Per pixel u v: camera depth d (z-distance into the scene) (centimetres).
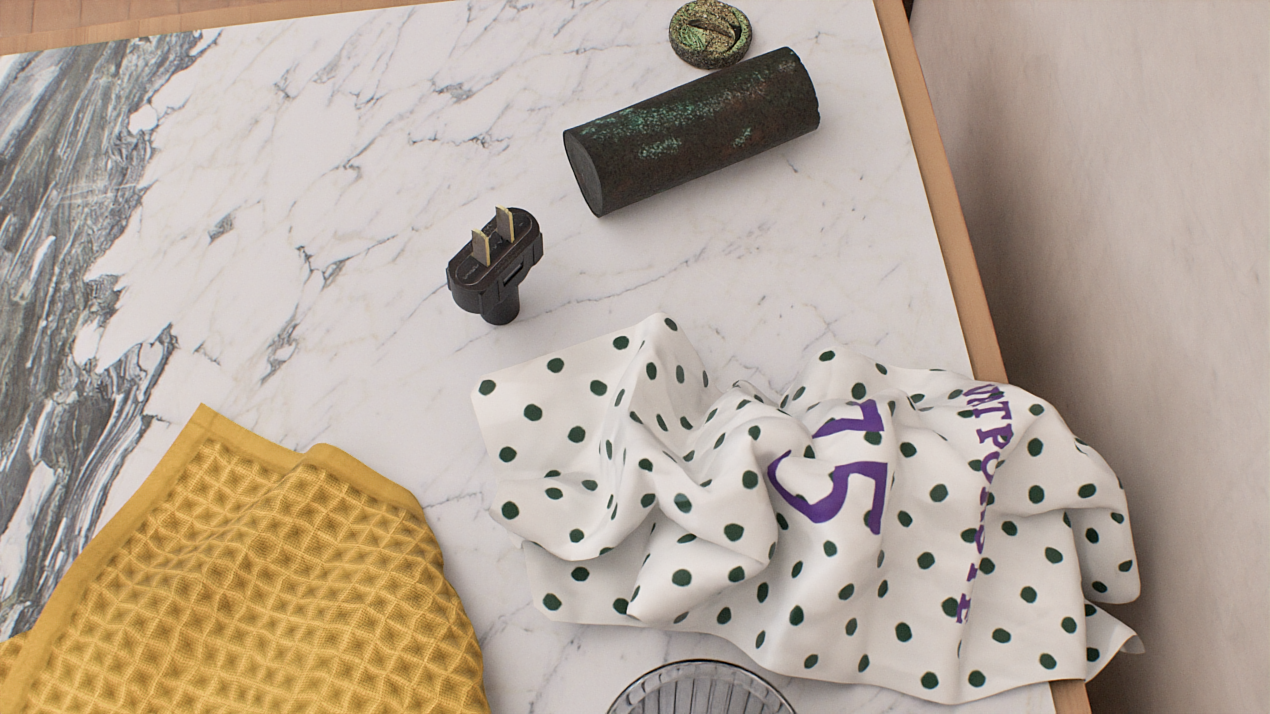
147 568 58.0
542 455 60.6
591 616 57.6
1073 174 68.8
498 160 67.9
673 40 70.1
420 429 62.2
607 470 59.1
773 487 55.9
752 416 56.0
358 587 56.7
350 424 62.2
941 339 64.4
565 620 57.1
